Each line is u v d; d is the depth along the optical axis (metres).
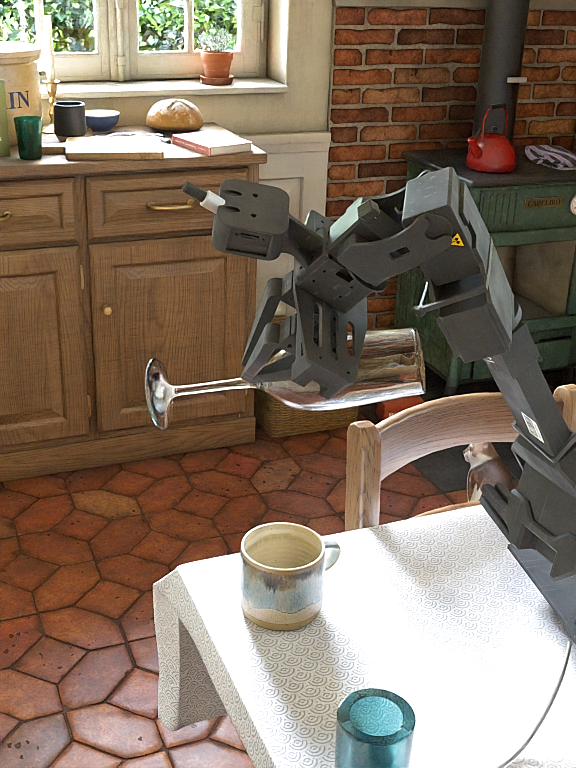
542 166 3.095
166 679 1.235
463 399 1.341
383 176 3.371
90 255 2.605
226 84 3.072
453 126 3.385
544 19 3.350
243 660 1.013
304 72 3.132
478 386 3.488
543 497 0.821
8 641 2.177
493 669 1.013
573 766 0.897
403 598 1.117
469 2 3.213
